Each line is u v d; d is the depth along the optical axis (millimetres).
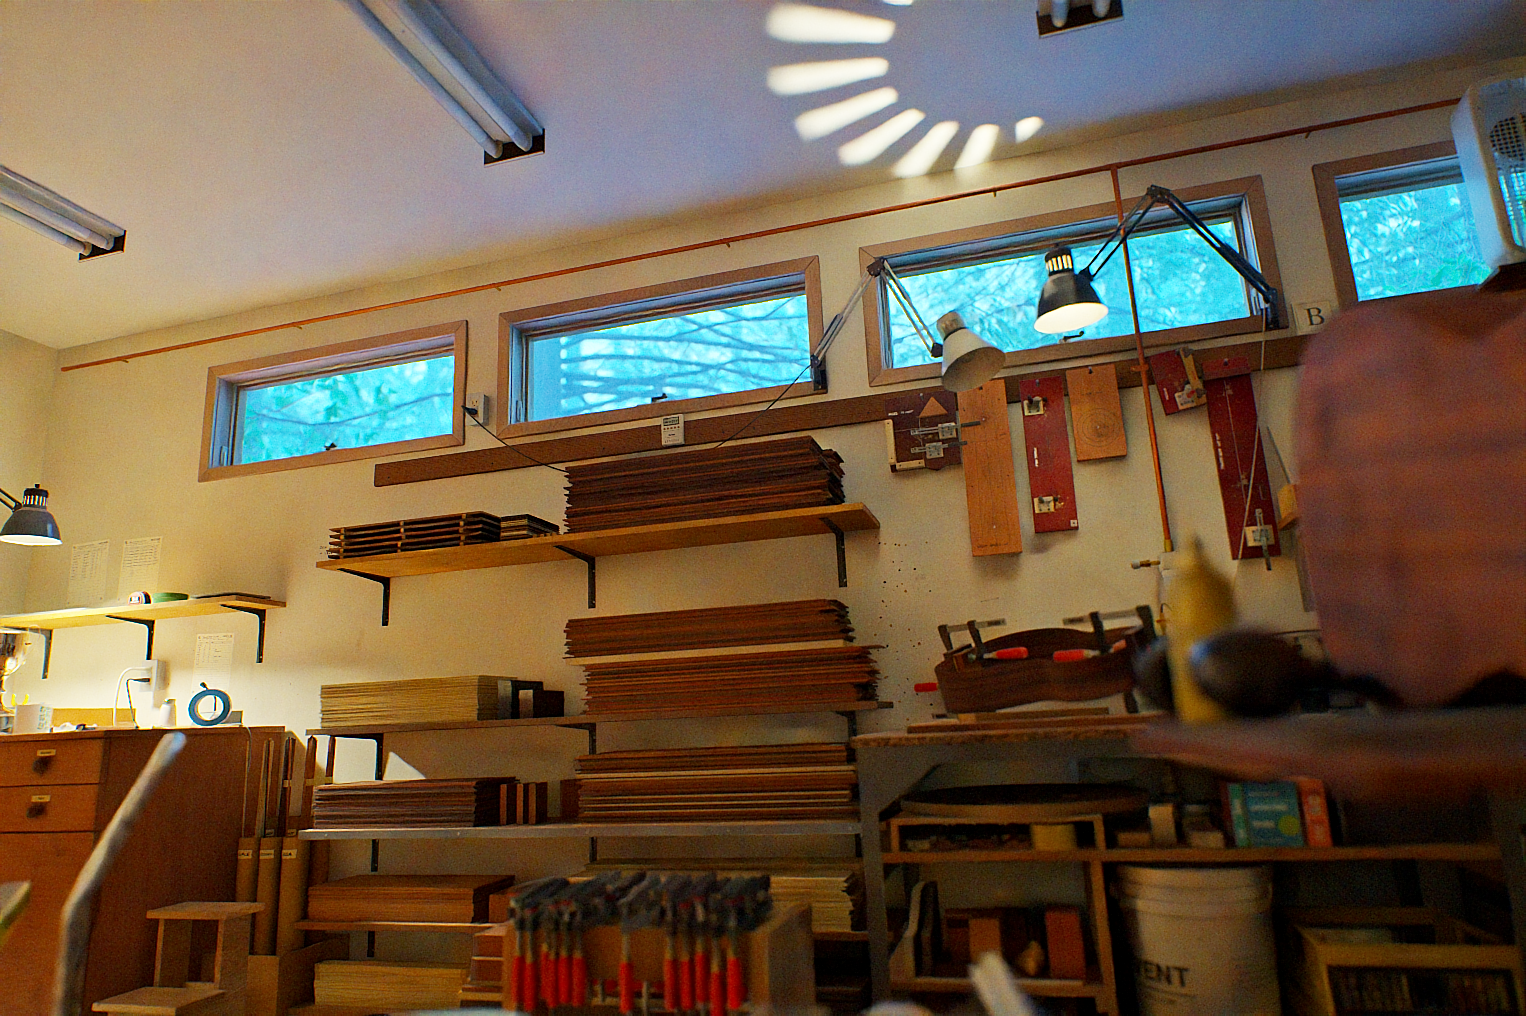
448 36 2186
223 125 2492
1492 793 1649
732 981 1555
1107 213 2671
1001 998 998
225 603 3078
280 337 3494
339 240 3097
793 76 2408
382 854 2935
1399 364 822
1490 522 718
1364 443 889
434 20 2135
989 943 1893
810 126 2616
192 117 2453
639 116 2538
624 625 2564
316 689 3130
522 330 3243
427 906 2579
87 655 3450
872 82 2445
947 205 2834
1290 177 2561
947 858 1891
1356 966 1689
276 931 2753
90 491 3614
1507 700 797
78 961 1502
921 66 2393
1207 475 2467
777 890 2296
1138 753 1825
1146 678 970
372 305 3398
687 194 2925
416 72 2231
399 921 2593
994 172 2812
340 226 3012
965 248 2813
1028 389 2611
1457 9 2273
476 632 3000
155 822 2645
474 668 2975
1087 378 2569
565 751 2829
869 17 2216
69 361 3796
